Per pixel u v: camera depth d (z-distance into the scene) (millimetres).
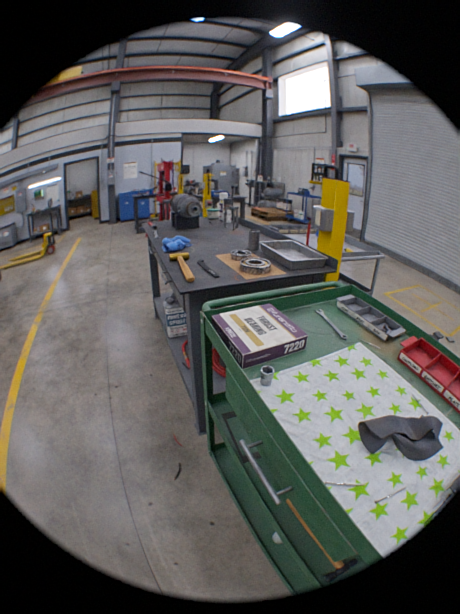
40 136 8453
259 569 670
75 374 1726
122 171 6913
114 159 6599
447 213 3257
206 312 773
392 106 3400
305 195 6184
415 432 403
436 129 2706
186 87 10395
